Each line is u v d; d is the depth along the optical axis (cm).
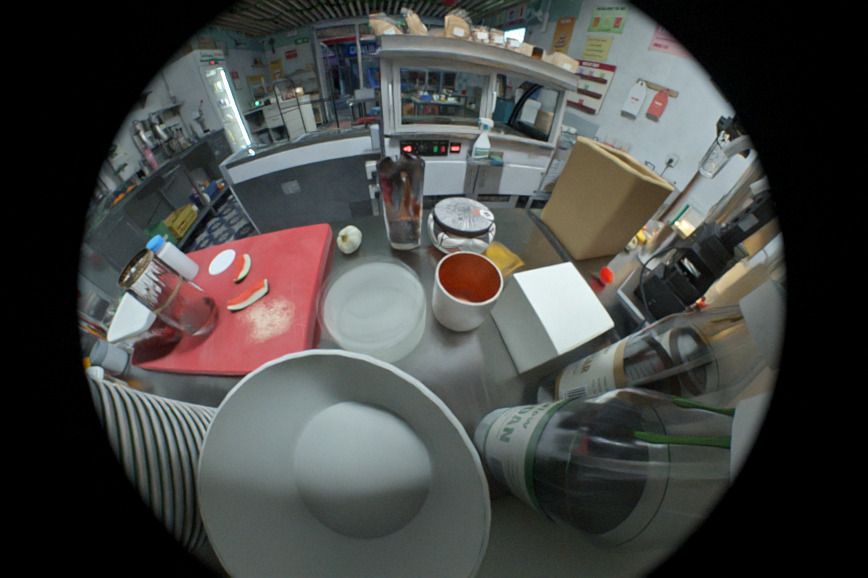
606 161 24.2
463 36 57.0
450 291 30.7
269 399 8.9
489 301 20.8
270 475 8.1
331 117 414.5
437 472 10.4
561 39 129.2
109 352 12.4
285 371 8.8
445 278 28.2
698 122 57.3
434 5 178.0
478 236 30.1
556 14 108.7
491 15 194.1
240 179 87.4
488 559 8.0
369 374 9.9
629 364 15.7
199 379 19.3
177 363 17.9
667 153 95.3
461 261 26.0
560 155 120.8
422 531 7.8
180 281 16.0
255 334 22.4
